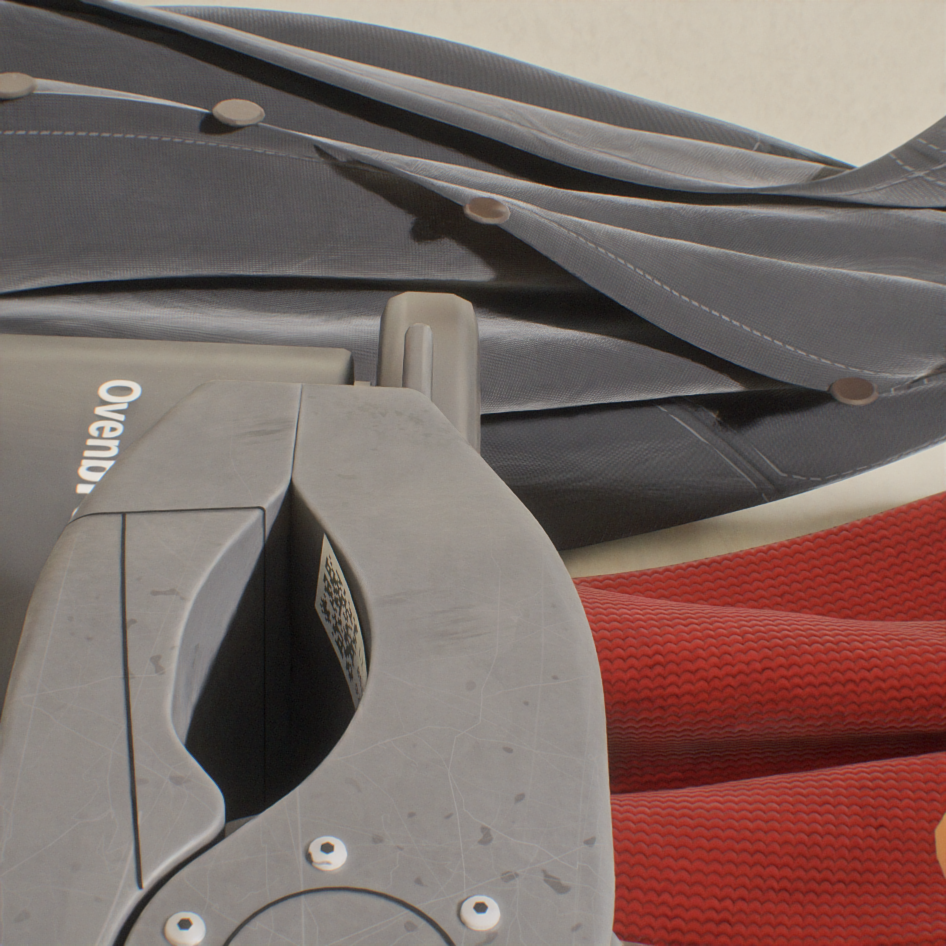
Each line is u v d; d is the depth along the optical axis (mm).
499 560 253
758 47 1039
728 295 834
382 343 411
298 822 222
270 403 281
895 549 802
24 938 210
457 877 218
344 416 279
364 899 216
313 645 274
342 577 254
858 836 683
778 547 808
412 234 825
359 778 227
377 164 792
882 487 921
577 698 236
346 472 268
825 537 807
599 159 852
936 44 1037
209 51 860
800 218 855
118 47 852
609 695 713
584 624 246
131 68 852
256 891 216
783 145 902
